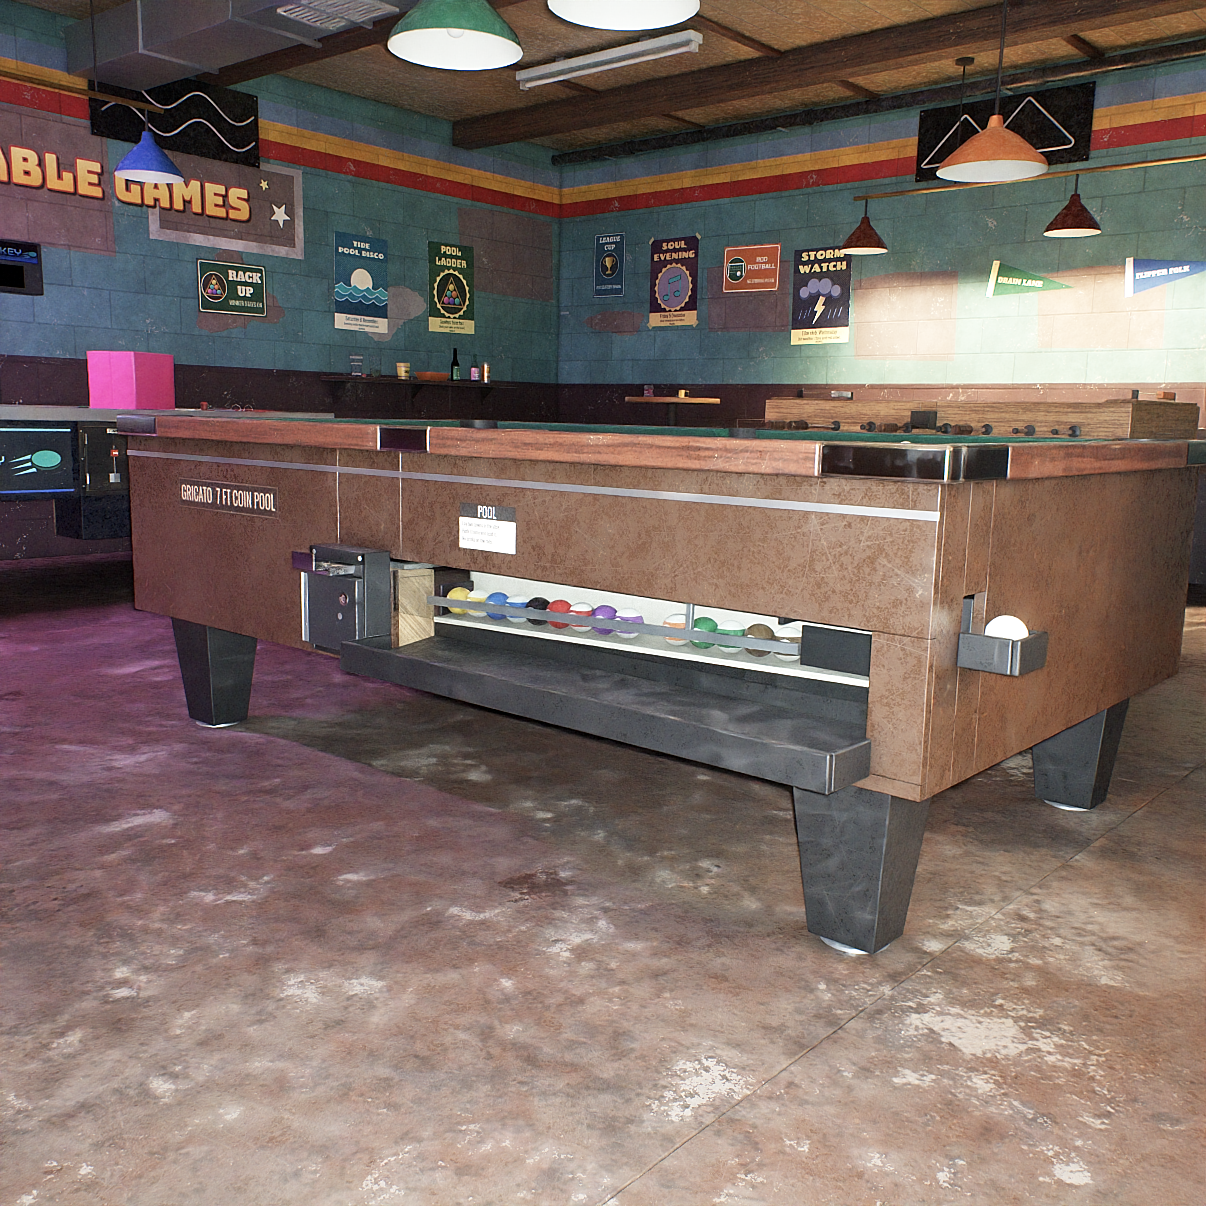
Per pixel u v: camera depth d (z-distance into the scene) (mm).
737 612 2085
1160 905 2096
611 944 1884
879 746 1709
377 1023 1631
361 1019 1641
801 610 1771
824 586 1741
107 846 2259
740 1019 1662
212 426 2739
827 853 1869
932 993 1752
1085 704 2160
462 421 3846
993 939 1939
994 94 6732
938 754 1706
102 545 6576
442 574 3790
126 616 4666
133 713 3220
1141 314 6343
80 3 5914
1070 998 1750
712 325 8144
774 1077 1521
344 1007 1672
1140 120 6255
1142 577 2321
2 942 1857
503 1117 1422
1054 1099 1491
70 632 4321
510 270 8627
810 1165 1347
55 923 1926
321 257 7411
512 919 1968
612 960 1830
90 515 4866
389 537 2392
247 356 7105
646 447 1907
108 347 6470
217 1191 1284
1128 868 2264
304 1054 1551
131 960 1803
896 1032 1639
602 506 2008
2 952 1824
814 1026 1649
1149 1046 1625
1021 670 1660
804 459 1717
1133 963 1869
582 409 9006
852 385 7494
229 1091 1467
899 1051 1591
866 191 7297
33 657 3892
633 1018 1658
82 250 6307
